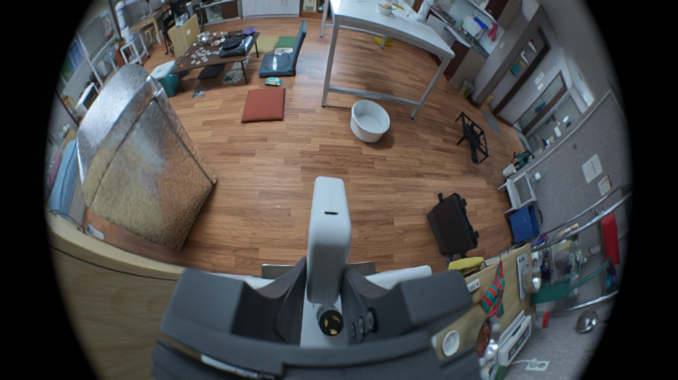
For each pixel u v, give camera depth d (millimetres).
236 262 1083
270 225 1241
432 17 2377
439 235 1386
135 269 171
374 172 1589
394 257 1321
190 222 1027
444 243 1337
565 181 955
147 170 552
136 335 116
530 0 748
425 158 1797
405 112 2032
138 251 836
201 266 998
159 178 652
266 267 394
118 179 376
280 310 56
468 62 2267
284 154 1487
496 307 459
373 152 1676
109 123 280
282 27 2466
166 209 756
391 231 1402
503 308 470
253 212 1249
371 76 2202
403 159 1721
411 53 2914
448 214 1191
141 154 490
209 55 1430
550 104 2157
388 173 1616
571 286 263
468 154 2036
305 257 134
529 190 1583
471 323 450
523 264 578
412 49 3034
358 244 1313
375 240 1349
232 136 1458
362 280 88
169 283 275
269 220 1253
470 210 1667
